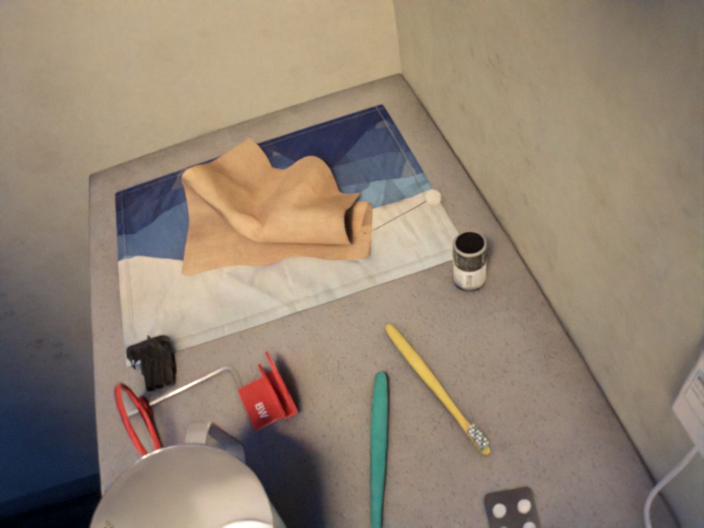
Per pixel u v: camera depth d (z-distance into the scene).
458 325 0.552
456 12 0.542
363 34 0.752
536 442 0.474
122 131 0.752
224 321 0.595
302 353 0.560
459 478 0.467
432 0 0.593
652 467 0.442
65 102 0.699
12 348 0.976
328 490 0.477
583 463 0.457
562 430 0.476
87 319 0.979
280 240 0.623
